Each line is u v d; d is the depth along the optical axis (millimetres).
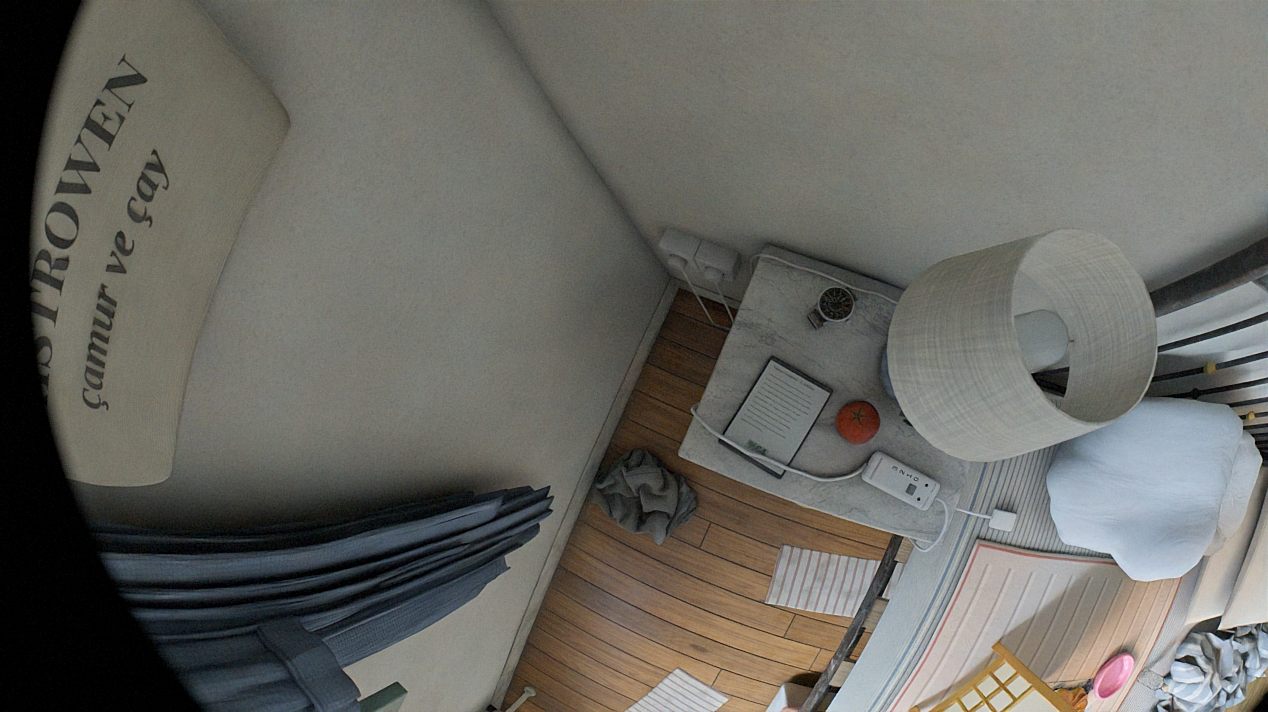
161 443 78
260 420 206
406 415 403
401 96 294
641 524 1008
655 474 1051
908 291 383
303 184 227
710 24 290
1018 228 358
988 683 352
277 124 156
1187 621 272
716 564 998
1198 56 118
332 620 177
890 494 493
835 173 417
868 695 463
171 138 81
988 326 240
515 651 833
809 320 601
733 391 587
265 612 112
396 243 345
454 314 456
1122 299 244
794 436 545
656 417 1182
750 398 572
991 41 203
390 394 374
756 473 539
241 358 188
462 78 354
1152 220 244
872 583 706
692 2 274
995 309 237
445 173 381
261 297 205
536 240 579
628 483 1035
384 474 372
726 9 270
